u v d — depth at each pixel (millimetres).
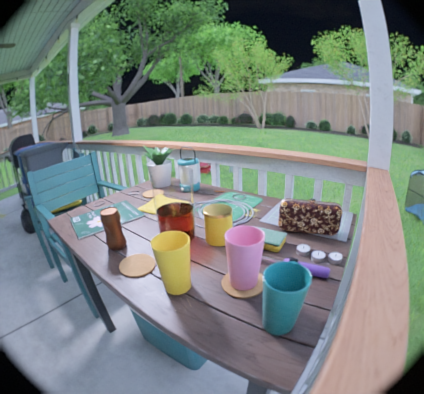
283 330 354
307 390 404
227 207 672
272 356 318
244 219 796
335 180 855
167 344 880
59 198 1365
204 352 340
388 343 142
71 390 644
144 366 882
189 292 491
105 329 1088
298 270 374
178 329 390
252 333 374
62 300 1256
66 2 1429
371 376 116
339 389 117
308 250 587
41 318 1055
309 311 405
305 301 434
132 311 953
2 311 988
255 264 455
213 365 905
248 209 881
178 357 883
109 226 618
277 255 603
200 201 982
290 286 391
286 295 314
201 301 467
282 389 254
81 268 911
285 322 343
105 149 1829
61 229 768
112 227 622
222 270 562
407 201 2117
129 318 1193
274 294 324
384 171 669
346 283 906
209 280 528
